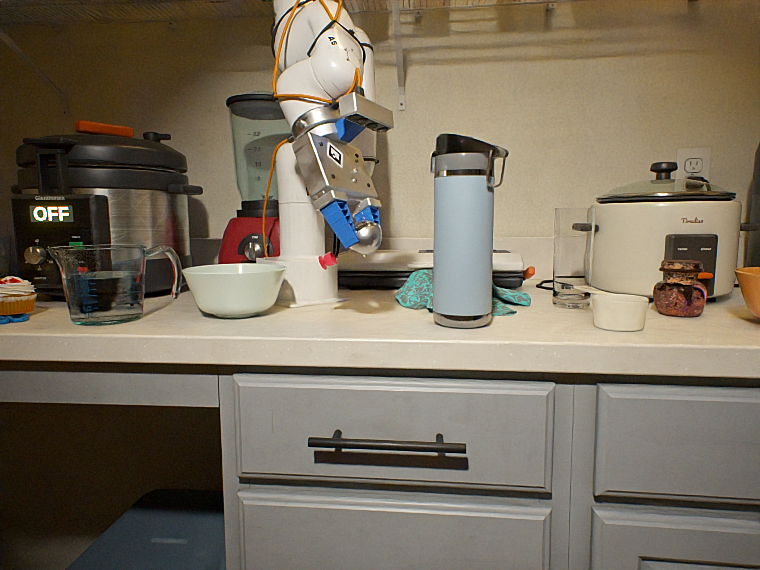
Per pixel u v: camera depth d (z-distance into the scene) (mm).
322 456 670
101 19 1267
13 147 1331
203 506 1172
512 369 628
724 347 600
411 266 1040
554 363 622
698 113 1154
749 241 1041
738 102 1143
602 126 1177
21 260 897
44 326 733
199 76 1259
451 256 679
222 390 696
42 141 859
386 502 673
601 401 628
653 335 651
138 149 929
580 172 1194
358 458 665
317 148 655
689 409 614
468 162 658
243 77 1248
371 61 907
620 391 623
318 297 896
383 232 1259
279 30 757
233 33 1238
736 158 1157
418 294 888
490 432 642
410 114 1218
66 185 883
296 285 884
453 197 668
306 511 682
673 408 616
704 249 828
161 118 1281
